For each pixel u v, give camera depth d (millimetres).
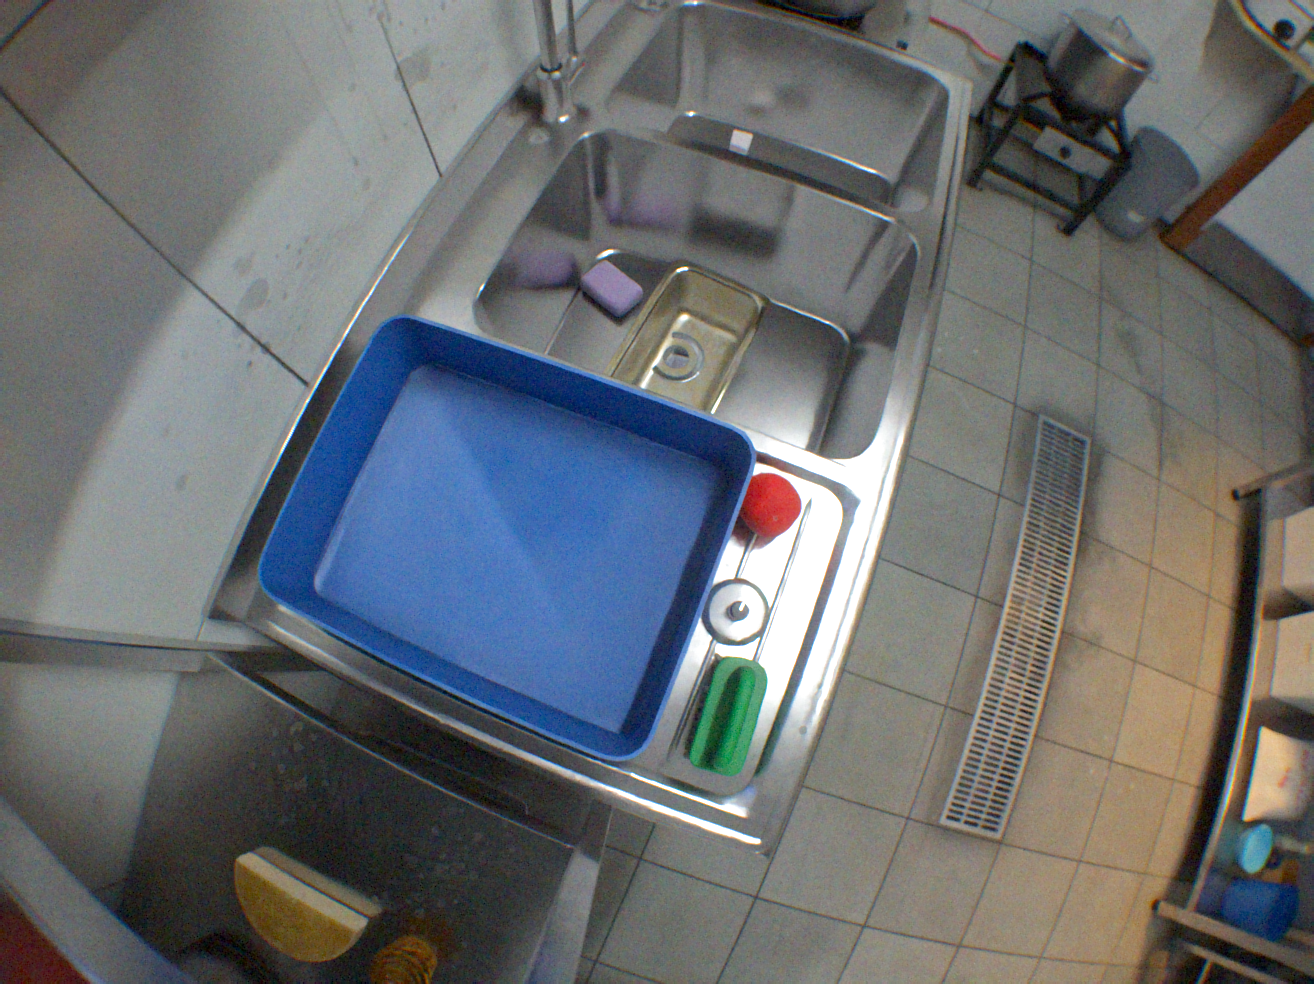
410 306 651
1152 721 1355
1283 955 696
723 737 483
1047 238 1741
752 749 549
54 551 314
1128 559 1470
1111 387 1605
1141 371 1626
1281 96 1041
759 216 785
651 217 866
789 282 891
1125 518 1500
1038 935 1214
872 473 611
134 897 422
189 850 443
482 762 830
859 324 885
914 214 699
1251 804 1102
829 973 1207
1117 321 1670
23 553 285
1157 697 1372
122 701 415
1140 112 1474
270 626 559
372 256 584
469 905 448
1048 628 1431
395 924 439
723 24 845
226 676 488
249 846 449
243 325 446
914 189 829
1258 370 1662
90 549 350
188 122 297
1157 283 1726
